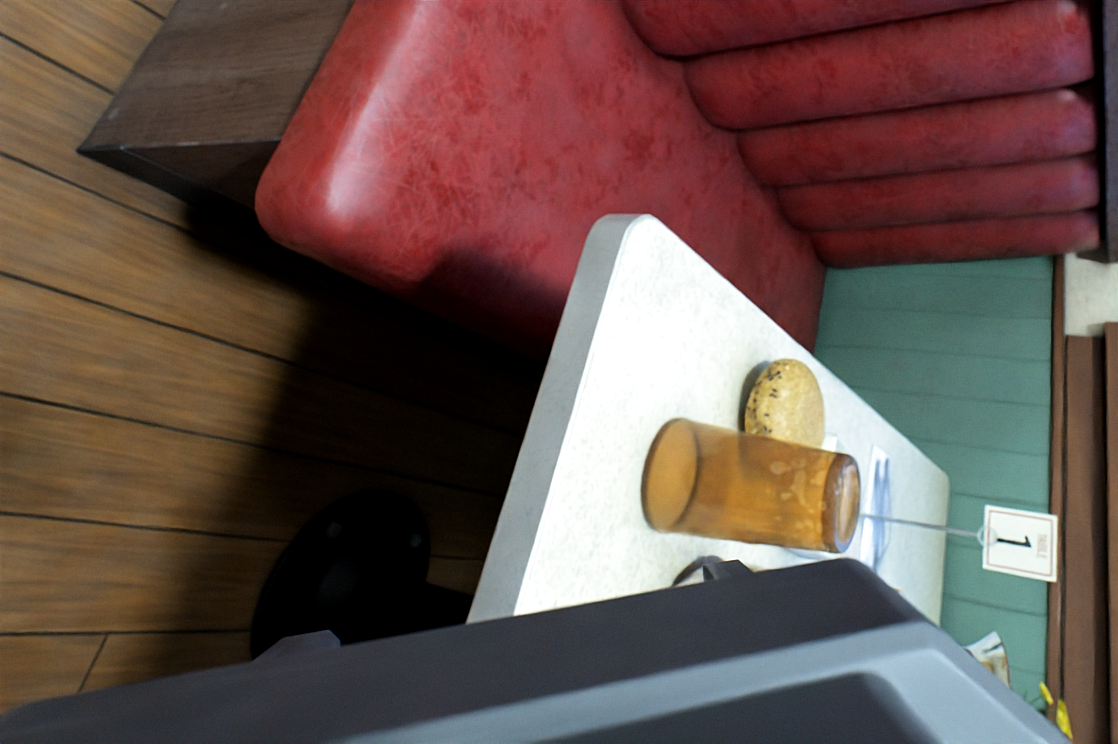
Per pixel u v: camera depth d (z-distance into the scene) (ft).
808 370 2.094
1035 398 4.842
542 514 1.341
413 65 2.288
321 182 2.069
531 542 1.322
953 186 4.316
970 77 3.339
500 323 2.690
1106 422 4.495
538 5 2.737
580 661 0.244
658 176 3.443
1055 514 4.468
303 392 3.466
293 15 2.594
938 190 4.362
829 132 3.989
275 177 2.108
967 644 4.351
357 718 0.220
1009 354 5.031
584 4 2.970
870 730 0.207
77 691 2.696
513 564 1.315
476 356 4.417
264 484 3.301
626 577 1.552
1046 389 4.843
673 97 3.575
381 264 2.250
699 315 1.844
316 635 0.427
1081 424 4.643
